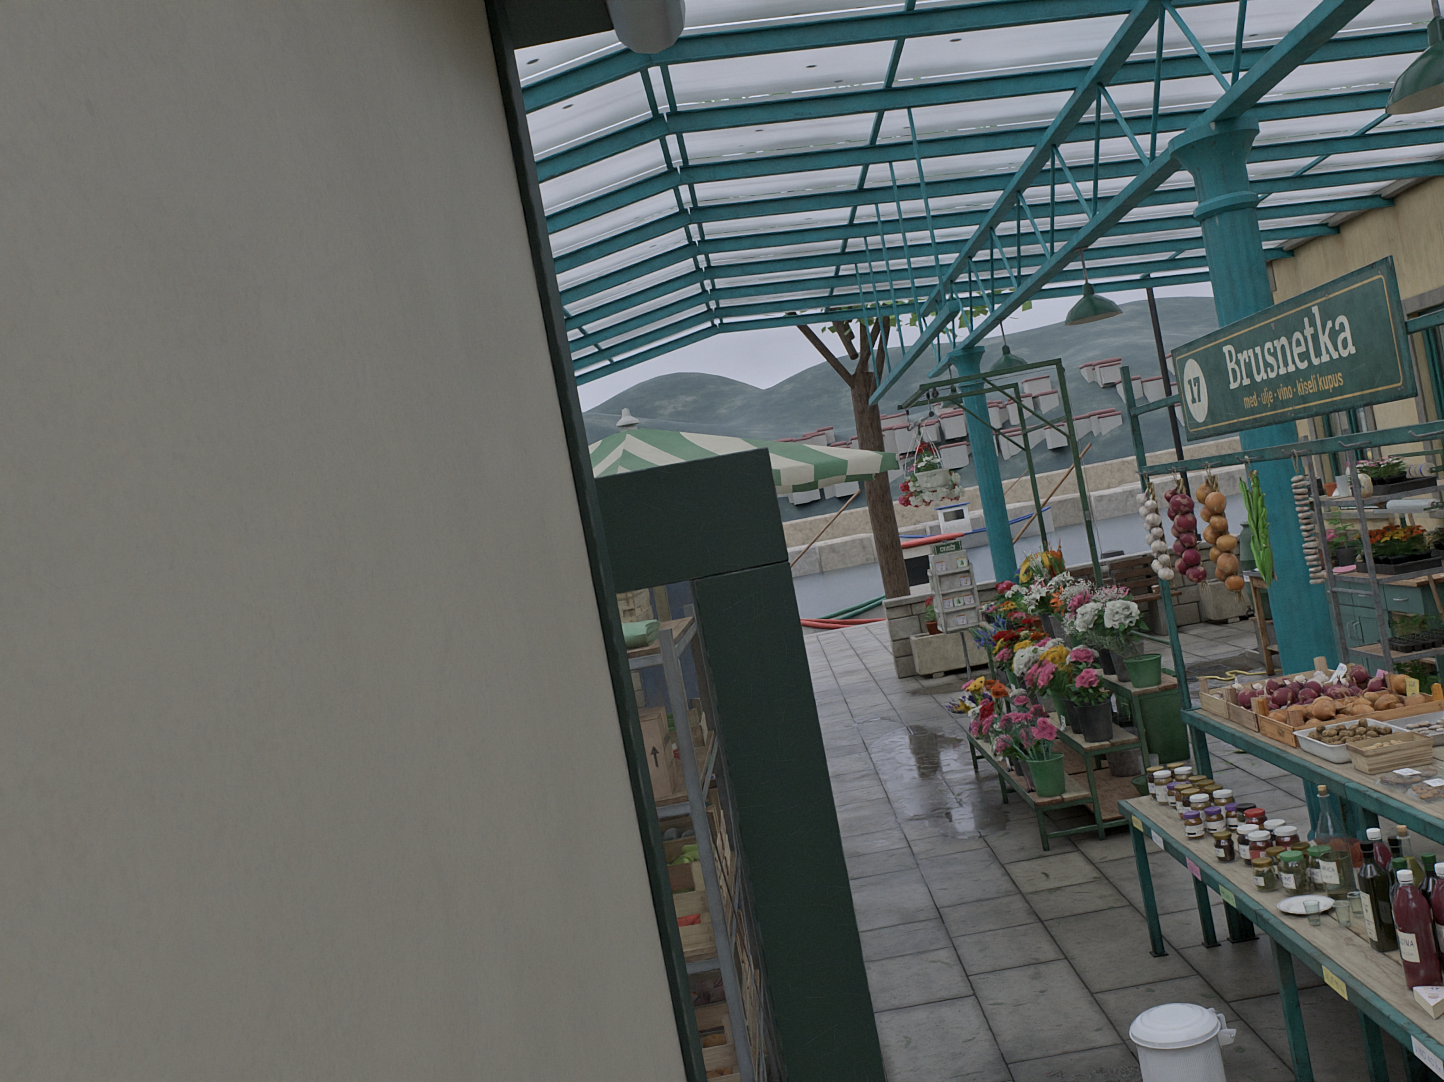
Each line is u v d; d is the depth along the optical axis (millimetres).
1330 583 7502
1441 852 5820
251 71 590
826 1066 1666
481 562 868
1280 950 3759
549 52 5952
